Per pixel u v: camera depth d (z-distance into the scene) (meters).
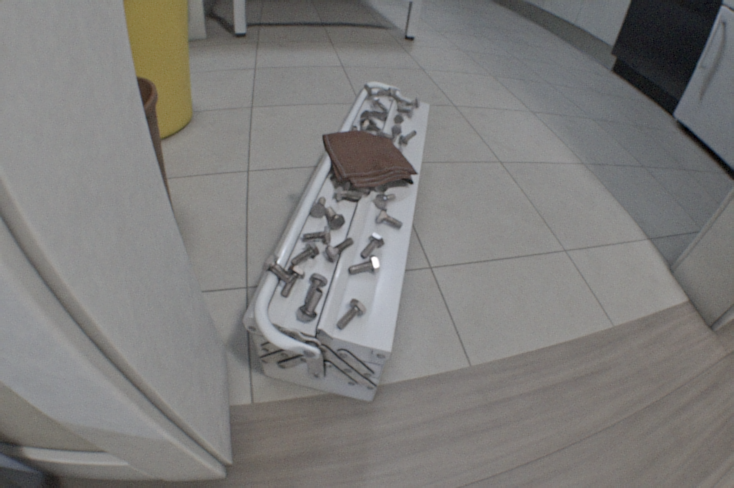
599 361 0.523
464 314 0.561
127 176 0.190
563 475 0.398
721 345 0.564
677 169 1.088
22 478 0.280
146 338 0.199
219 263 0.568
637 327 0.578
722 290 0.561
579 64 1.818
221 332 0.487
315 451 0.398
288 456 0.390
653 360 0.531
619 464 0.407
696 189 1.014
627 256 0.709
